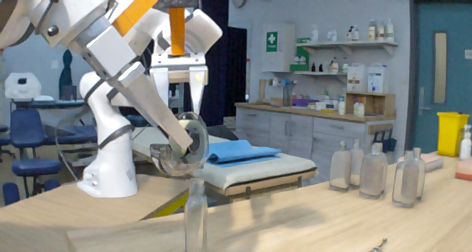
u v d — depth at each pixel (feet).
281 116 13.239
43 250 2.279
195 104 1.769
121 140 3.669
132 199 3.633
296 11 14.988
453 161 4.409
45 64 24.007
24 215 2.850
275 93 16.143
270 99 16.323
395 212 2.578
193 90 1.861
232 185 6.353
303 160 7.568
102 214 3.146
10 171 13.364
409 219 2.416
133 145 9.136
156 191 3.958
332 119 11.483
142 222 2.294
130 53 1.277
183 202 4.071
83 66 25.832
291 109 12.741
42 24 1.176
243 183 6.500
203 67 2.023
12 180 12.203
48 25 1.173
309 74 14.169
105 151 3.660
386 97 11.258
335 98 13.653
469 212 2.439
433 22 10.654
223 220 2.418
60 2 1.144
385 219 2.442
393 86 11.723
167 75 1.960
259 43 16.835
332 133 11.497
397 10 11.400
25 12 1.175
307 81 14.701
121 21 1.354
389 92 11.855
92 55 1.225
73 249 1.861
